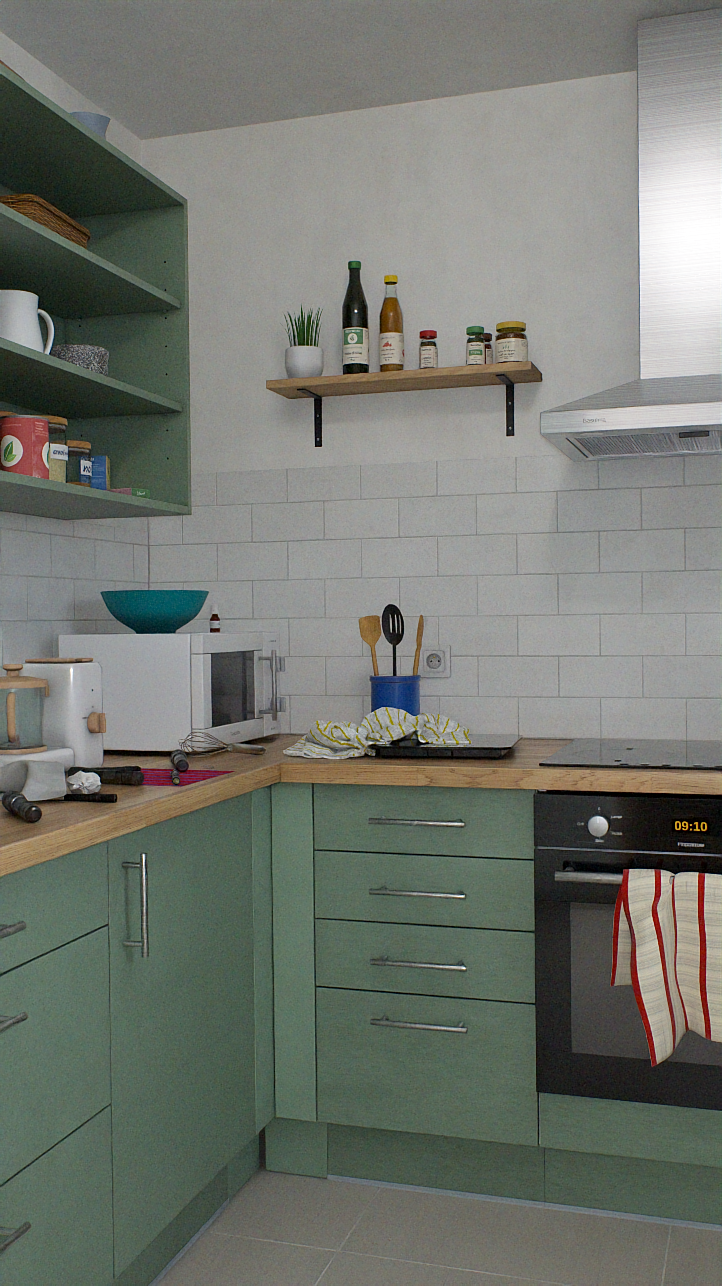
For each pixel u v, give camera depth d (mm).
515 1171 2559
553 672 3030
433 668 3118
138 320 2870
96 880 1947
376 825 2567
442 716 2859
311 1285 2257
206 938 2331
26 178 2651
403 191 3129
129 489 2730
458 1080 2525
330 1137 2679
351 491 3176
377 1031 2574
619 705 2984
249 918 2527
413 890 2546
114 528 3177
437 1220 2496
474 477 3080
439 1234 2439
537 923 2428
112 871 1995
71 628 2974
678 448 2830
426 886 2538
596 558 2994
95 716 2474
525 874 2476
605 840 2386
